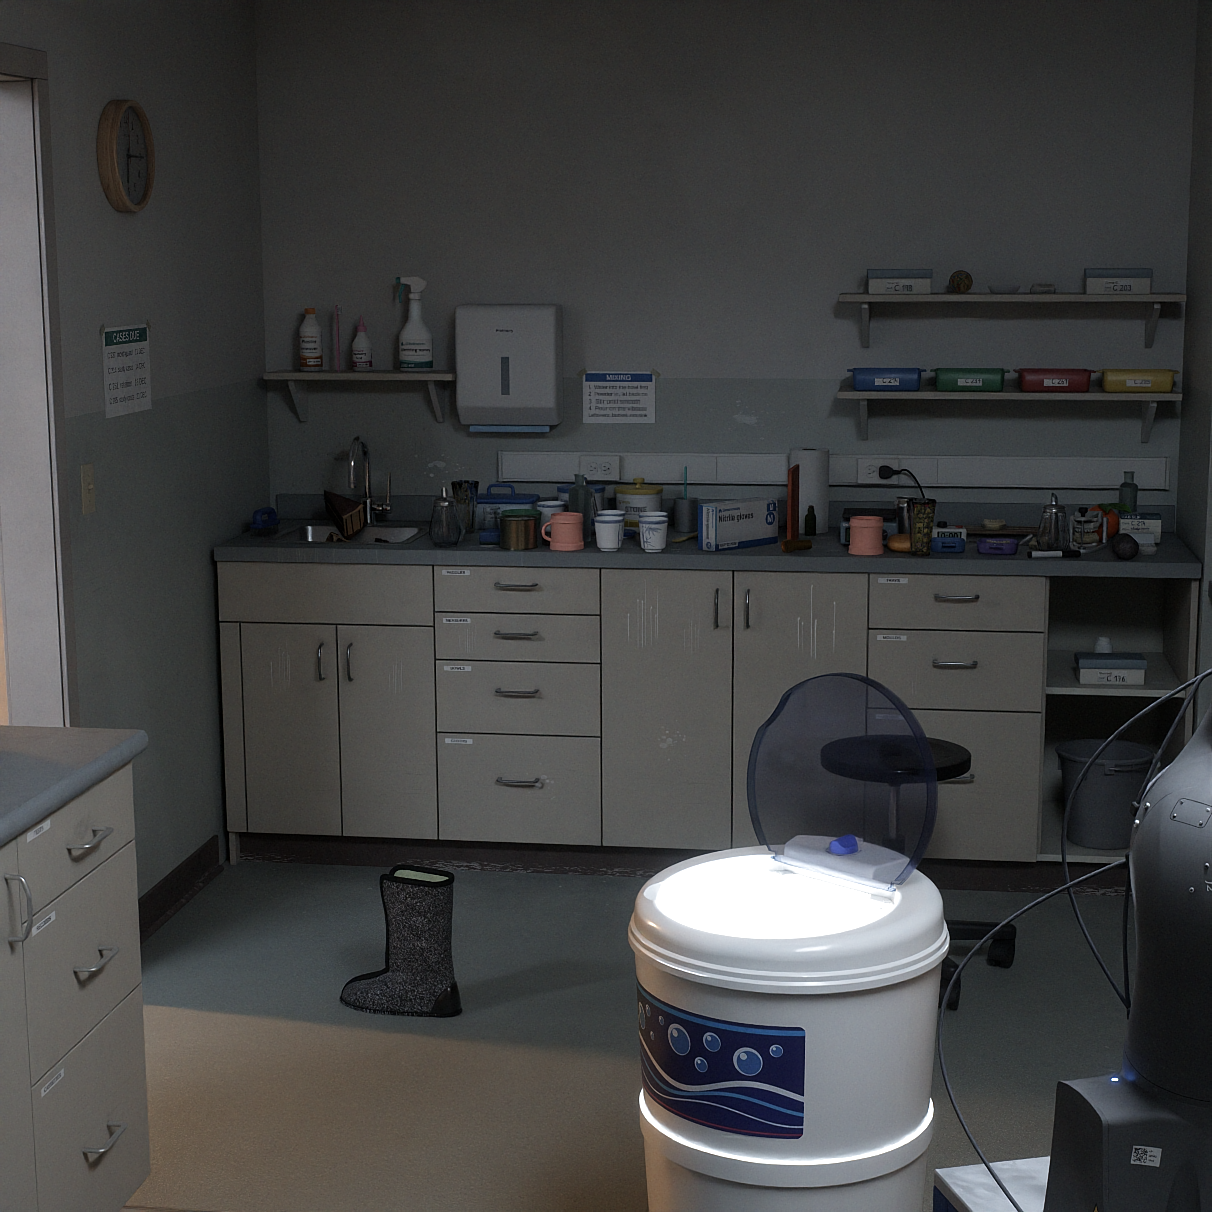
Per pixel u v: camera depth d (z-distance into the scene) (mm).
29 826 3038
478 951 5070
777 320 5856
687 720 5503
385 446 6087
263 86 5956
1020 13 5617
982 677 5367
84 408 4768
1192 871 1696
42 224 4494
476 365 5871
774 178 5789
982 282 5754
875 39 5684
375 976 4696
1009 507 5830
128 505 5049
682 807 5546
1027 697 5359
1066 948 5068
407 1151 3954
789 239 5812
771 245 5822
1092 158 5654
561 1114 4119
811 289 5827
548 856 5684
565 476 5993
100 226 4838
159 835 5306
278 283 6050
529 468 6004
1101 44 5600
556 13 5799
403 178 5943
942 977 4692
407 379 5869
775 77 5741
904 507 5632
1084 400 5769
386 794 5664
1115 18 5583
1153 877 1724
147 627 5193
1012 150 5682
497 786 5613
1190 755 1802
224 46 5673
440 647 5569
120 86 4940
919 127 5707
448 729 5606
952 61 5664
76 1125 3282
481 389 5881
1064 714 5914
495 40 5837
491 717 5582
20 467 4593
